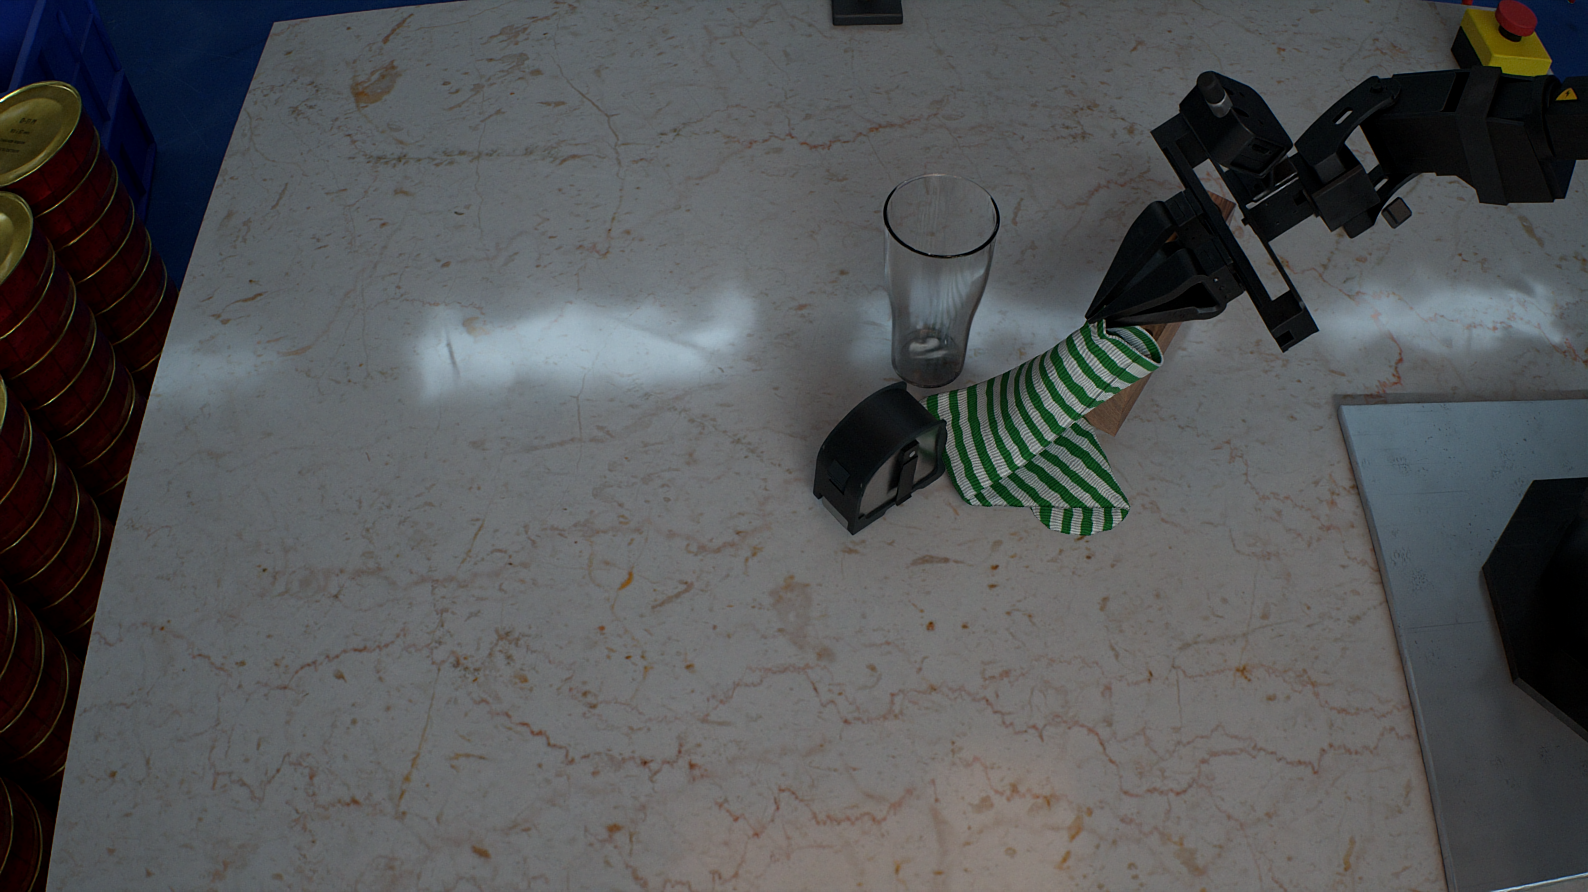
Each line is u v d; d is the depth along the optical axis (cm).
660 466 87.1
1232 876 71.1
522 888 71.7
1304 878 70.8
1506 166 63.0
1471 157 64.0
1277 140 63.1
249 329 94.3
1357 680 77.5
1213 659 78.7
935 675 78.7
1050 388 79.3
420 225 99.5
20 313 117.5
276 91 109.3
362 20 114.3
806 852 72.9
